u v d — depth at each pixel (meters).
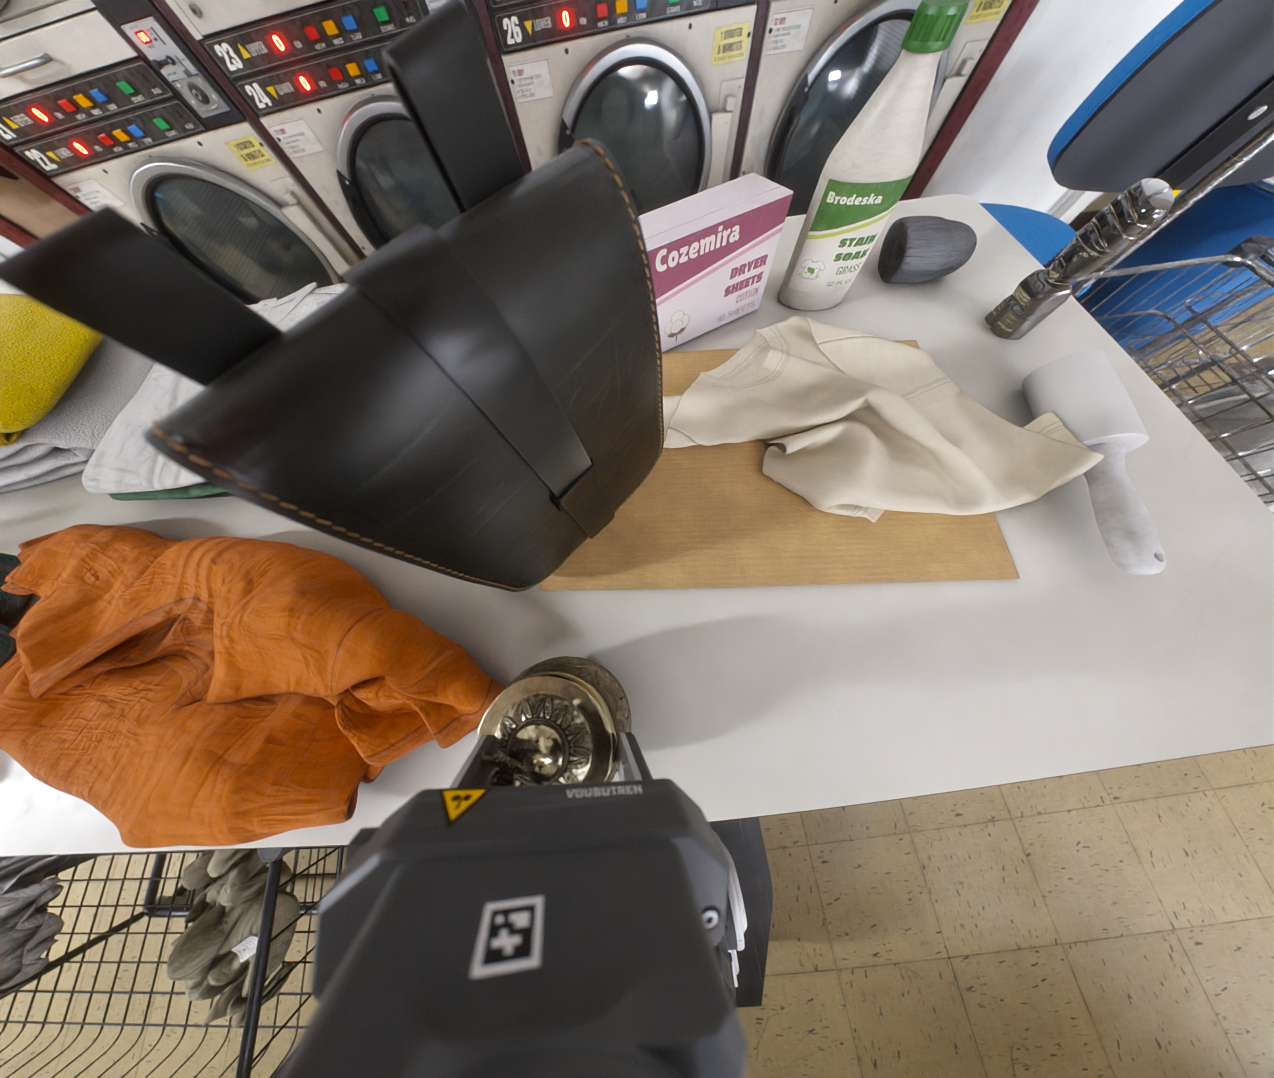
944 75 0.956
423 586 0.290
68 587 0.273
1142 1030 0.646
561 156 0.101
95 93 0.814
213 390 0.078
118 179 0.977
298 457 0.089
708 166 1.132
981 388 0.304
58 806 0.253
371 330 0.088
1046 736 0.206
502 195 0.096
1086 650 0.221
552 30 0.834
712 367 0.338
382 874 0.075
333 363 0.086
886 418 0.262
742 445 0.303
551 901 0.070
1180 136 0.446
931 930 0.745
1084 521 0.251
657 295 0.285
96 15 0.713
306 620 0.211
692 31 0.861
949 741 0.212
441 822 0.087
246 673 0.232
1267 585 0.221
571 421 0.154
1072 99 1.107
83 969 0.876
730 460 0.298
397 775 0.239
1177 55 0.377
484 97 0.087
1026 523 0.256
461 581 0.288
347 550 0.311
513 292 0.103
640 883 0.075
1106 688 0.211
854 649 0.238
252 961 0.487
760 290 0.341
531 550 0.212
